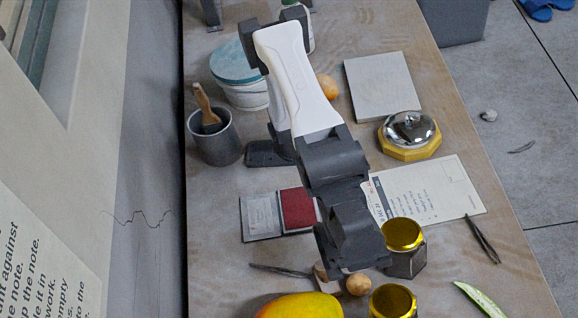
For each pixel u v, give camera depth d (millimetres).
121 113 991
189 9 1643
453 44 2604
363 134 1251
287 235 1119
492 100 2377
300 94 774
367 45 1429
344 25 1491
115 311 787
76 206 736
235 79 1256
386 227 976
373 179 1170
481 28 2546
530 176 2120
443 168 1160
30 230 610
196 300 1065
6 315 536
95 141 847
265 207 1165
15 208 590
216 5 1628
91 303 717
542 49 2514
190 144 1313
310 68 793
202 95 1153
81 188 763
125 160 960
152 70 1261
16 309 554
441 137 1188
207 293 1070
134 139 1032
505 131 2267
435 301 992
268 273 1076
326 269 853
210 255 1121
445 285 1007
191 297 1070
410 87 1296
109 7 1052
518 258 1017
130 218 924
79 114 809
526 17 2658
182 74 1571
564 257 1905
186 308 1129
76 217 729
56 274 645
